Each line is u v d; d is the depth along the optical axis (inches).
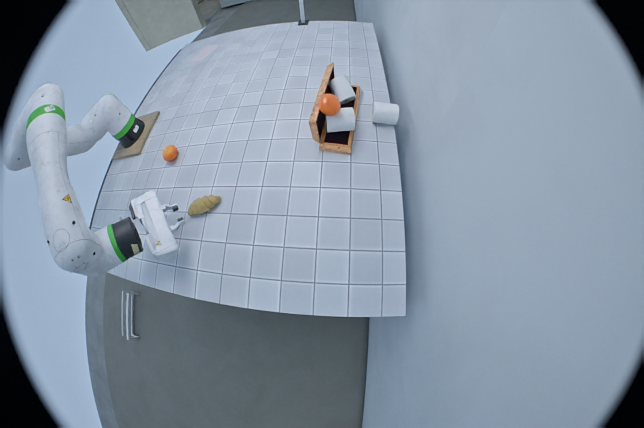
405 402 18.94
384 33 34.26
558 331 4.68
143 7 69.49
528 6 3.93
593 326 3.02
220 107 26.86
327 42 32.00
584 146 3.94
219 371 44.20
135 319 46.93
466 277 12.86
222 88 28.35
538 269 6.63
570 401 2.57
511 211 8.83
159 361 43.41
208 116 26.40
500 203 9.76
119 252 13.05
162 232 16.84
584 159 4.05
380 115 23.20
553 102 5.04
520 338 6.82
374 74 28.60
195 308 49.40
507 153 8.90
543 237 6.51
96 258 10.25
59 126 7.02
